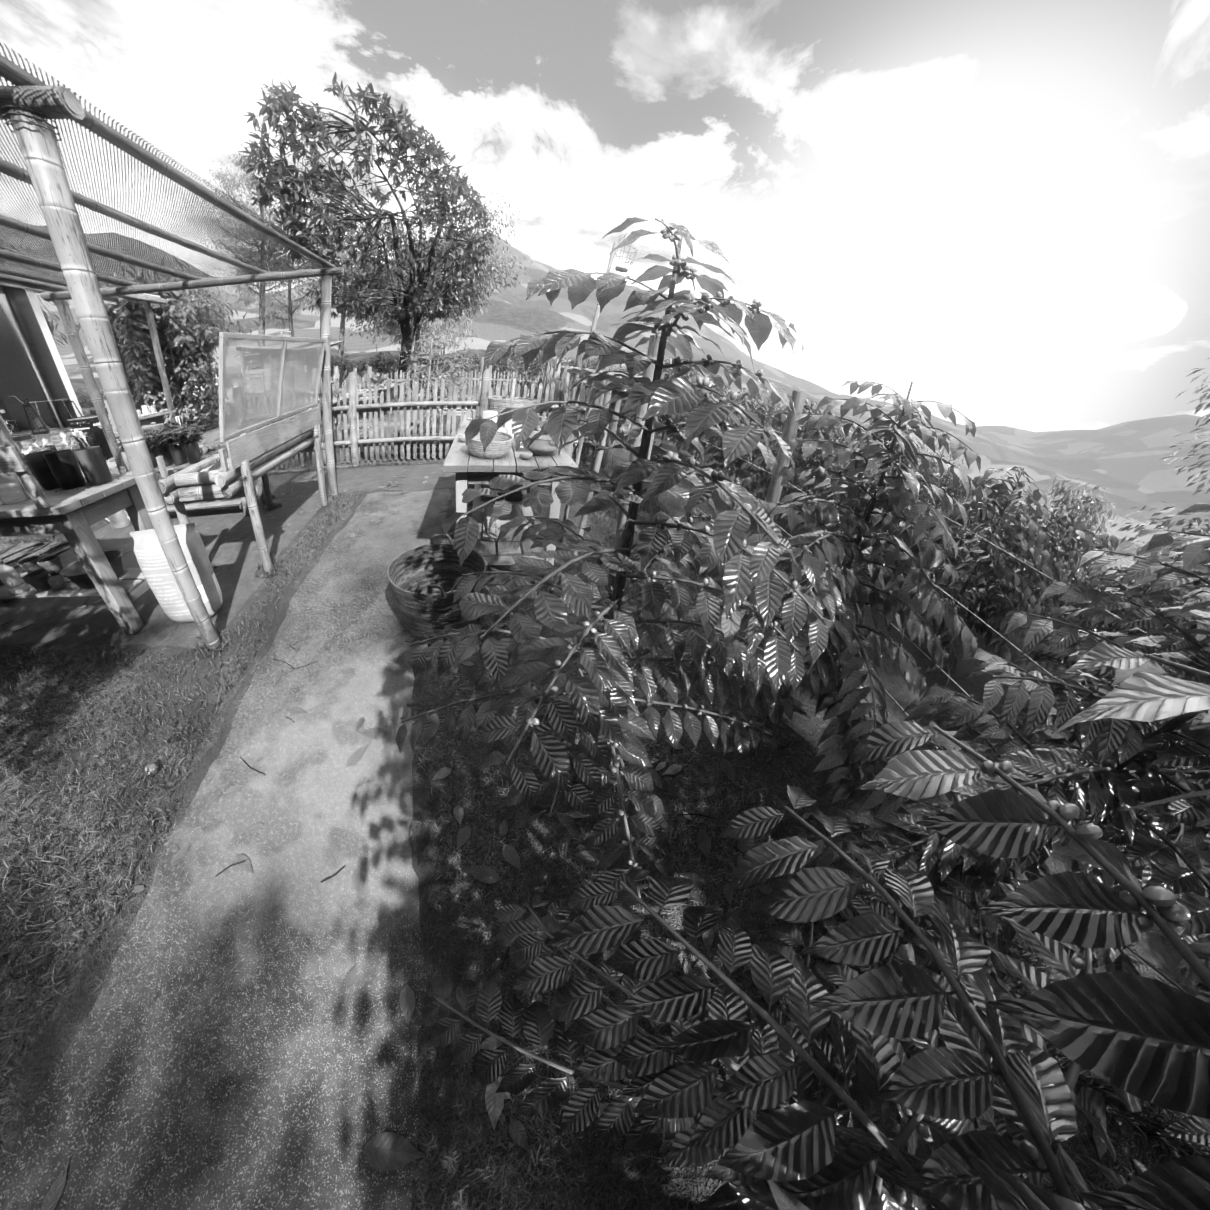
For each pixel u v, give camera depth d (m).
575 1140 0.404
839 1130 0.199
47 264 0.963
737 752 1.514
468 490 0.685
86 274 0.515
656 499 4.064
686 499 0.862
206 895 0.614
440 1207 0.285
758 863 0.332
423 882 0.889
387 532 2.707
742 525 0.523
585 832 1.150
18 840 0.471
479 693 1.602
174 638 1.351
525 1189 0.326
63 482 0.948
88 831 0.573
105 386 0.680
